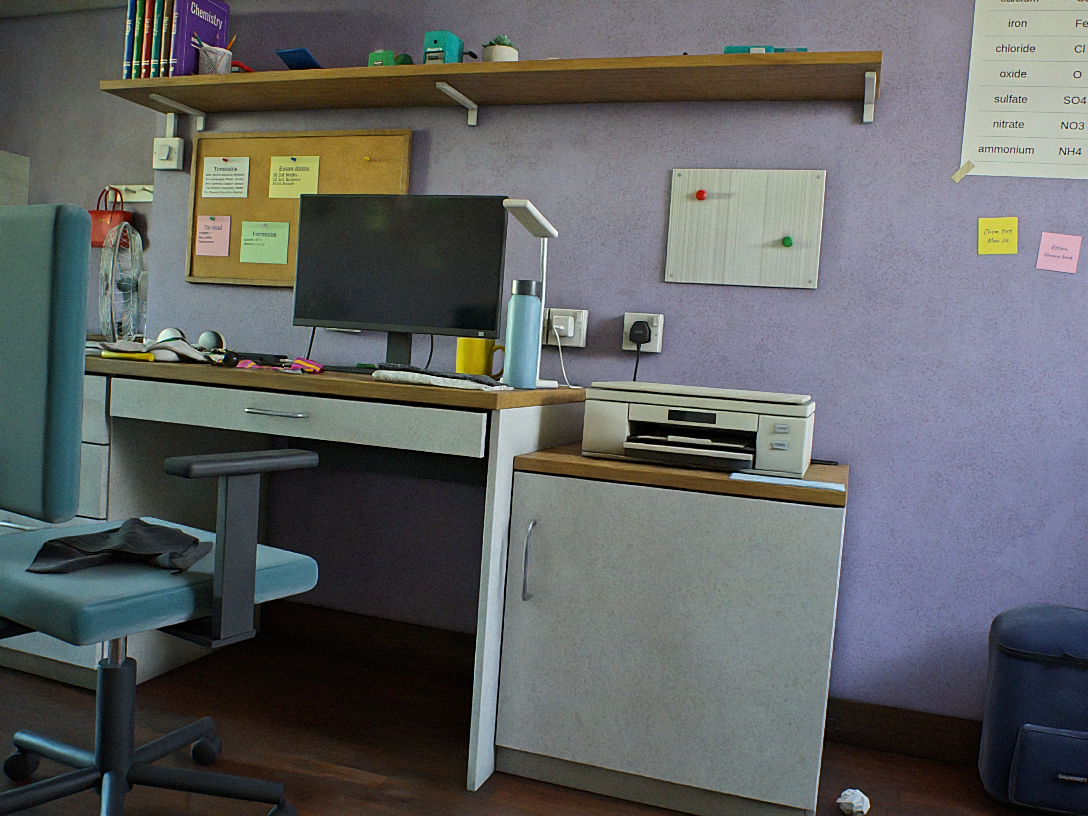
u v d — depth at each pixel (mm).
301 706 2023
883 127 1969
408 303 2133
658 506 1645
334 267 2193
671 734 1648
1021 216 1887
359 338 2393
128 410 1898
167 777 1447
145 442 2034
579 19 2180
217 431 2268
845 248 2002
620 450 1777
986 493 1924
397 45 2336
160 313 2598
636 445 1725
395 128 2344
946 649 1957
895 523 1985
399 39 2334
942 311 1942
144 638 2078
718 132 2083
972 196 1916
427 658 2343
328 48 2401
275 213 2449
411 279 2129
